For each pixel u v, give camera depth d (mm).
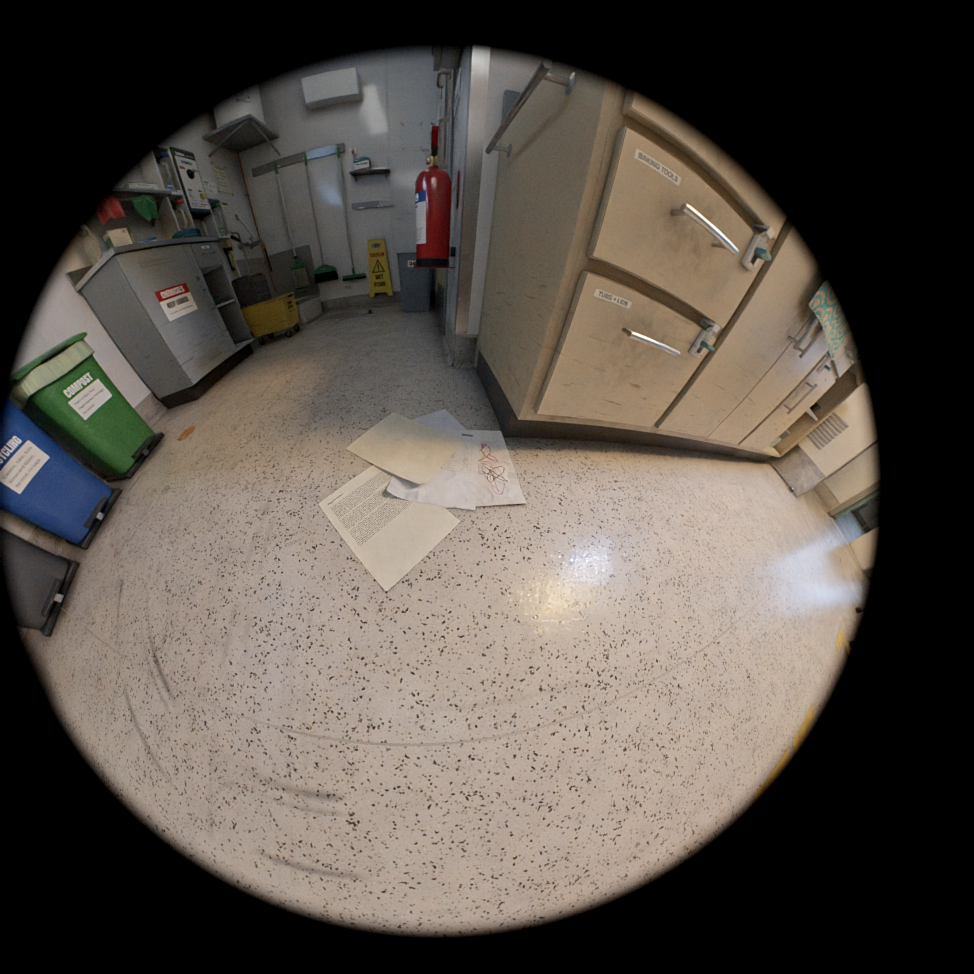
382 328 1377
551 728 229
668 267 174
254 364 1106
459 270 592
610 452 619
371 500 488
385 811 150
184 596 311
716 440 542
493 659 306
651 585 361
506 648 316
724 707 163
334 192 1022
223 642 277
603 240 174
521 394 474
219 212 611
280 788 146
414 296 1657
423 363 944
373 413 690
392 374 870
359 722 238
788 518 445
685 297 202
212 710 197
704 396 373
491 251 500
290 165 703
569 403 443
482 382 819
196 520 429
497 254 462
